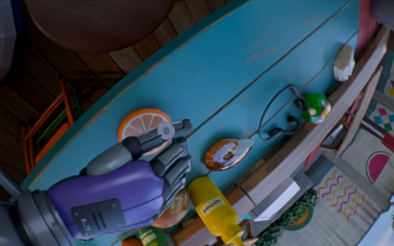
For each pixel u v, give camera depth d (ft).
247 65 0.930
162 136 0.562
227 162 1.191
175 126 0.599
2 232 0.209
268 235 13.686
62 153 0.662
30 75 2.616
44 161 0.676
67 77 3.046
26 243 0.253
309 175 16.797
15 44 1.821
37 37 2.356
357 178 14.076
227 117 1.070
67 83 3.101
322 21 1.058
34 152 2.626
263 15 0.803
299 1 0.860
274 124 1.412
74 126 0.707
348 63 1.361
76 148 0.688
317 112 1.286
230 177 1.508
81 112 2.621
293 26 0.944
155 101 0.776
